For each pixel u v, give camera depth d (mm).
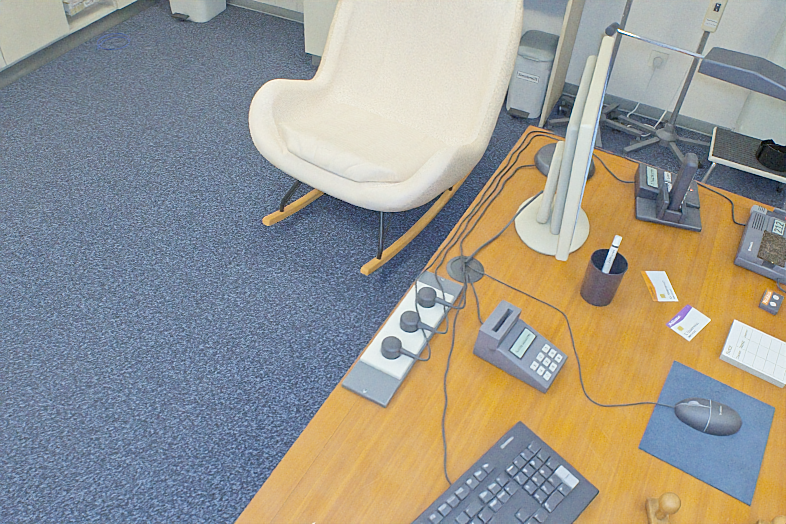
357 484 1013
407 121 2536
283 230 2517
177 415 1920
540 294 1321
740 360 1204
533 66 2976
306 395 1993
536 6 3150
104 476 1771
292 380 2030
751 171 2591
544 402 1137
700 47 2623
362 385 1131
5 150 2806
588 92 1229
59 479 1756
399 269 2397
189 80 3286
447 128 2462
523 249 1414
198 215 2557
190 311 2208
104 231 2468
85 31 3518
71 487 1742
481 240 1428
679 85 2822
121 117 3023
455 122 2443
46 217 2509
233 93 3213
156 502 1727
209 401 1961
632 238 1457
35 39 3187
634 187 1587
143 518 1694
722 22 2818
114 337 2113
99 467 1789
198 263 2370
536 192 1558
